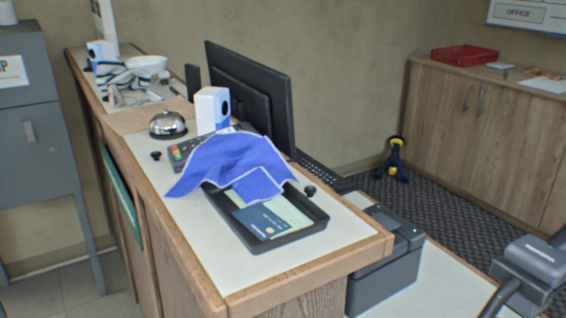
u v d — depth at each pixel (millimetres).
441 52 2683
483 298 869
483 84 2321
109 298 1876
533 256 487
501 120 2278
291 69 2344
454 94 2501
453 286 900
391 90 2831
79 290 1919
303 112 2507
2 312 1682
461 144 2540
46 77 1438
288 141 1004
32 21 1575
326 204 659
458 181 2623
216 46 1230
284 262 535
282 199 663
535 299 472
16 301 1857
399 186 2792
